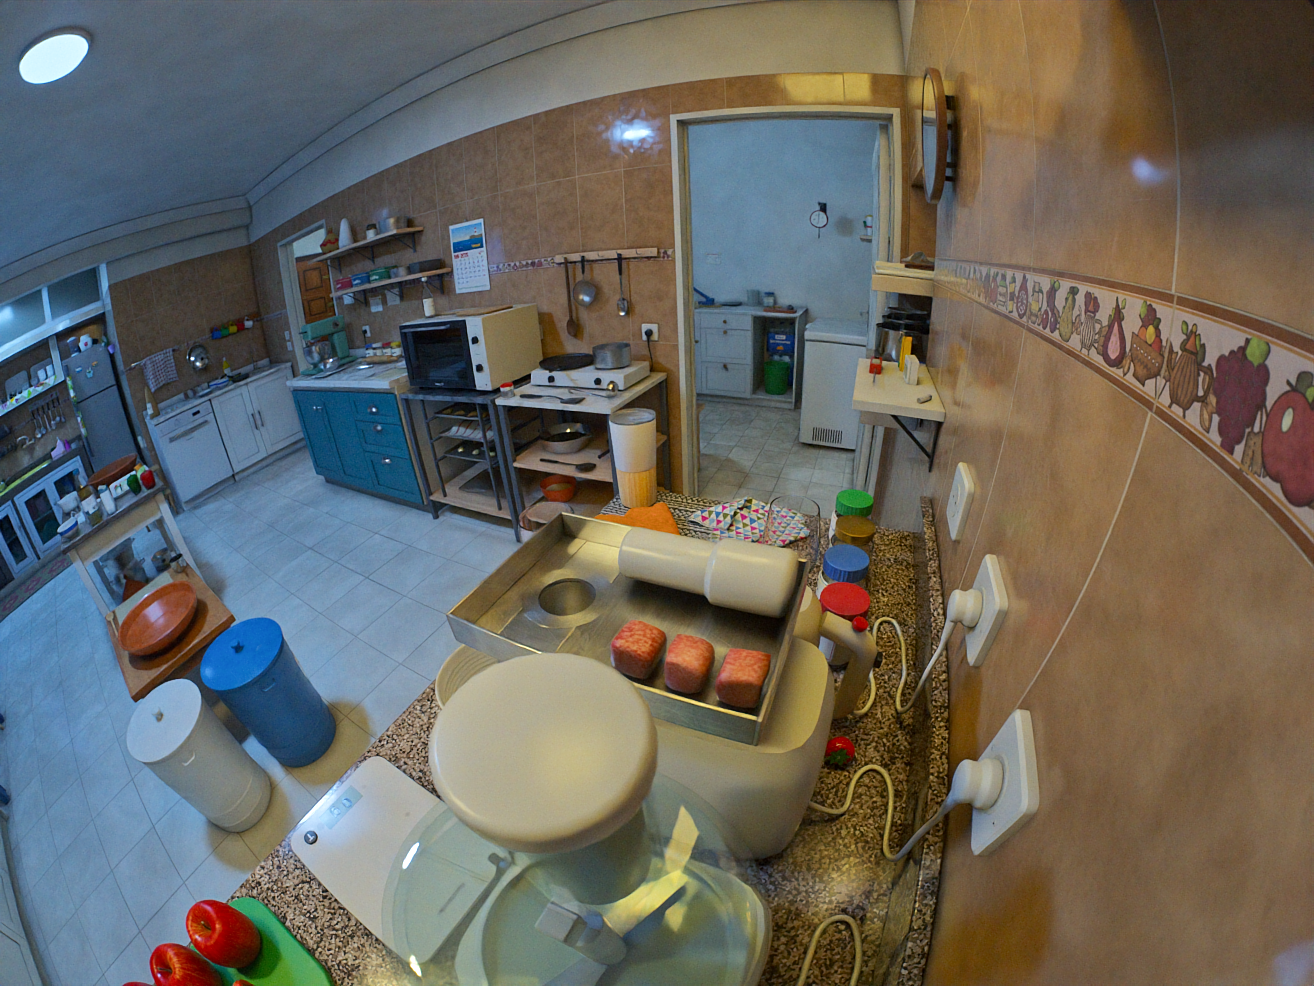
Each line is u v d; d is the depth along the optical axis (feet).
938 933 0.703
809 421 10.895
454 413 8.021
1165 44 0.232
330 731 4.279
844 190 11.639
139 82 1.976
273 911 0.793
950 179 2.306
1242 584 0.276
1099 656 0.583
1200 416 0.390
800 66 4.734
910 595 2.296
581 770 0.364
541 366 7.169
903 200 5.178
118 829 2.016
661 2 4.658
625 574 1.211
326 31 3.507
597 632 1.102
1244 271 0.259
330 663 5.380
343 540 8.182
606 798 0.341
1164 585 0.443
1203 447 0.383
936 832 0.993
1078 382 0.821
